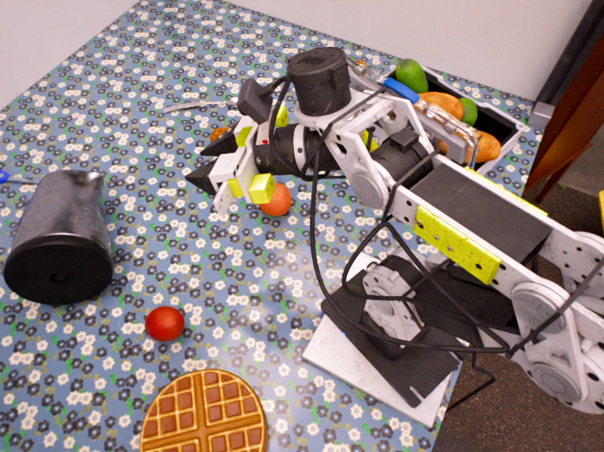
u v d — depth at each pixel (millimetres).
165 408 634
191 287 774
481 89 1032
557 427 1374
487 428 1375
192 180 552
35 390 685
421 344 446
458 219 389
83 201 742
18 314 751
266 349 714
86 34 1132
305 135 514
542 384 399
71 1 1059
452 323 471
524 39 916
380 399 657
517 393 1428
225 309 752
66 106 1019
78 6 1080
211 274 787
